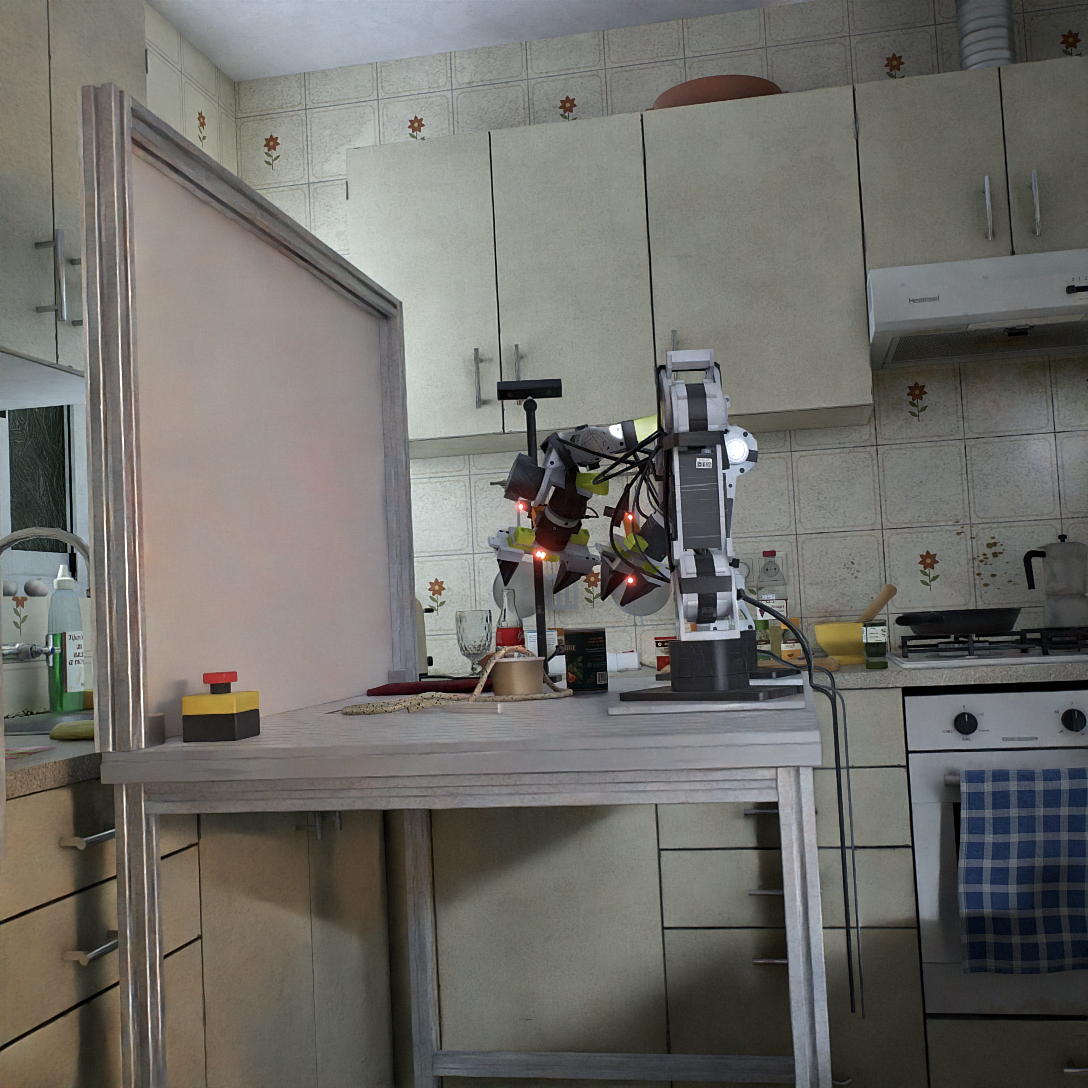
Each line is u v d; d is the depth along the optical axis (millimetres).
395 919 2562
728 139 2775
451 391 2872
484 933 2524
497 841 2529
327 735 1482
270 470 1922
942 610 2951
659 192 2800
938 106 2689
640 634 3088
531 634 2994
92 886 1534
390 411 2477
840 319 2708
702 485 1674
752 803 2433
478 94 3241
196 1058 1750
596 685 1986
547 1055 2364
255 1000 1941
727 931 2431
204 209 1752
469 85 3247
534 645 2990
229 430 1788
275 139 3347
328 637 2117
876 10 3051
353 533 2270
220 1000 1829
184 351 1668
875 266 2699
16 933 1376
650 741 1294
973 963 2276
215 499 1731
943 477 2966
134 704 1411
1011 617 2573
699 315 2768
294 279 2065
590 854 2490
